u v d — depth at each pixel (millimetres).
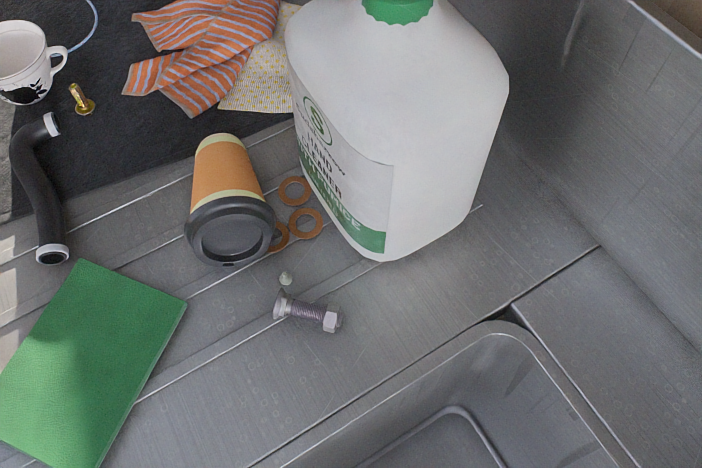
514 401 597
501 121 626
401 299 542
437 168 447
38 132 633
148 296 538
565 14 477
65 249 559
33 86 644
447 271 557
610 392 492
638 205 496
